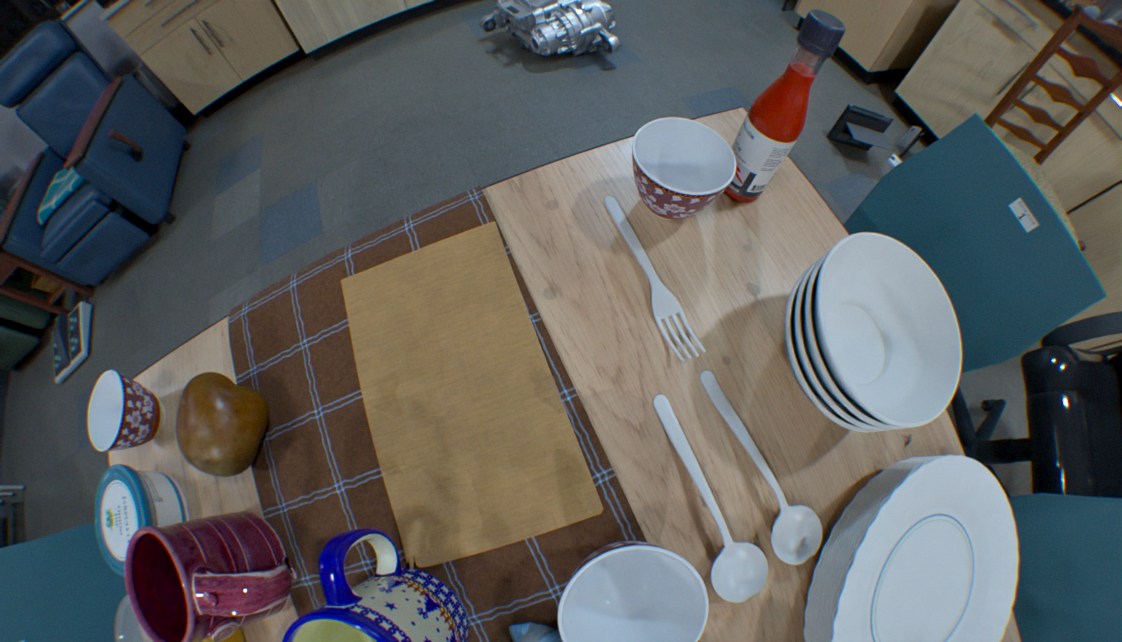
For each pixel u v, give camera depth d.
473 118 1.373
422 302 0.303
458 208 0.327
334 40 1.614
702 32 1.564
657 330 0.291
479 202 0.328
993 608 0.144
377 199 1.262
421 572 0.229
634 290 0.303
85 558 0.286
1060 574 0.231
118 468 0.206
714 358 0.282
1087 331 0.395
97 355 1.123
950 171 0.381
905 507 0.188
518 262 0.316
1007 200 0.313
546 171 0.347
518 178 0.346
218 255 1.240
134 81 1.044
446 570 0.235
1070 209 0.697
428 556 0.235
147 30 0.956
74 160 0.741
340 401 0.279
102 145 0.863
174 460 0.265
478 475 0.257
